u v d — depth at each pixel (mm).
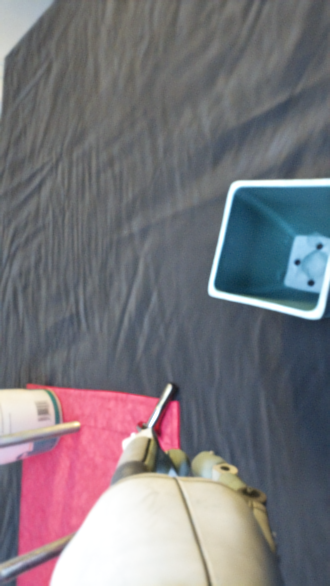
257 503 168
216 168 402
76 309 551
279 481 320
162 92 473
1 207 770
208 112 418
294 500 310
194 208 417
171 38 473
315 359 310
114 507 113
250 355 351
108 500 118
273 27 372
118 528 105
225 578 93
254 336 350
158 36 490
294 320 326
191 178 425
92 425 491
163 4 490
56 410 531
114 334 487
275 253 323
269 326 341
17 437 441
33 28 757
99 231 533
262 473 331
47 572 523
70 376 543
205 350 386
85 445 496
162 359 425
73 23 647
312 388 310
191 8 454
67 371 549
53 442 526
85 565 103
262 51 378
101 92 566
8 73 820
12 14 924
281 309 241
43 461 559
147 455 148
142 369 445
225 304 376
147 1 514
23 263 679
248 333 355
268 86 369
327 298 226
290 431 318
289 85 353
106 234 521
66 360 554
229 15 412
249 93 383
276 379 331
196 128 428
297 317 324
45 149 668
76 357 538
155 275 447
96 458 478
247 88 386
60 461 530
